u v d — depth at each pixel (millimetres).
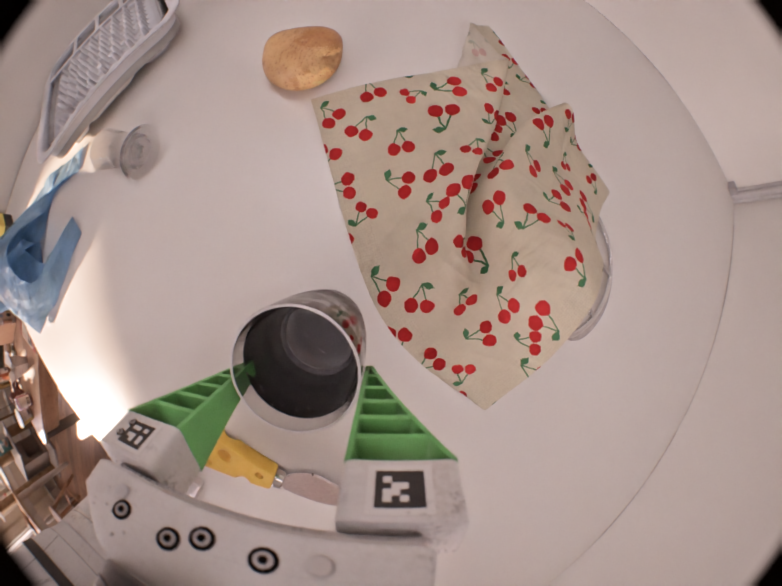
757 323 223
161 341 241
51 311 212
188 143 234
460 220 229
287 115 244
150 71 214
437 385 272
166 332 242
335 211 255
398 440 88
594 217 263
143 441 64
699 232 314
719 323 336
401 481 68
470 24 243
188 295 243
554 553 315
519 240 220
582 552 328
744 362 232
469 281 251
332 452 265
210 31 221
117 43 149
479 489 285
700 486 201
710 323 330
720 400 260
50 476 545
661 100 297
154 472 57
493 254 254
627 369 300
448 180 238
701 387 324
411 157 257
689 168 308
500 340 257
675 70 255
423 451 90
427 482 68
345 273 258
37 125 162
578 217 229
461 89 247
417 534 57
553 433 290
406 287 260
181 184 236
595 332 289
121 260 230
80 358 224
